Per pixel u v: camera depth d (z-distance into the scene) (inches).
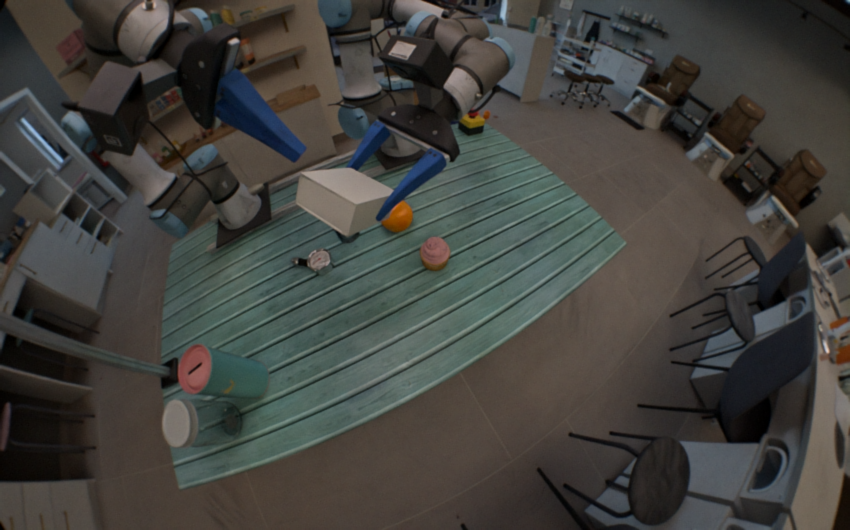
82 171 72.98
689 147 103.58
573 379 39.11
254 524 23.37
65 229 30.73
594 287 49.31
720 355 31.13
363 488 29.79
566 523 24.98
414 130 10.02
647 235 58.25
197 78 4.53
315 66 54.34
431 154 9.74
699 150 83.15
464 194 23.11
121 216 67.90
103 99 2.17
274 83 51.89
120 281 48.40
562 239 20.36
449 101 9.88
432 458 32.95
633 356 40.37
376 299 17.35
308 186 8.47
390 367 14.85
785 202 50.91
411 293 17.62
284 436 12.04
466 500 28.95
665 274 50.97
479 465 32.14
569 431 34.10
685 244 57.01
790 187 50.15
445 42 9.49
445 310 16.95
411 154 25.08
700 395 32.44
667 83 98.80
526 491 29.14
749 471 9.19
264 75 48.38
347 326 16.24
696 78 81.28
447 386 39.47
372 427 35.52
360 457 32.66
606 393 37.04
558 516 25.94
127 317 41.97
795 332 10.63
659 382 36.67
